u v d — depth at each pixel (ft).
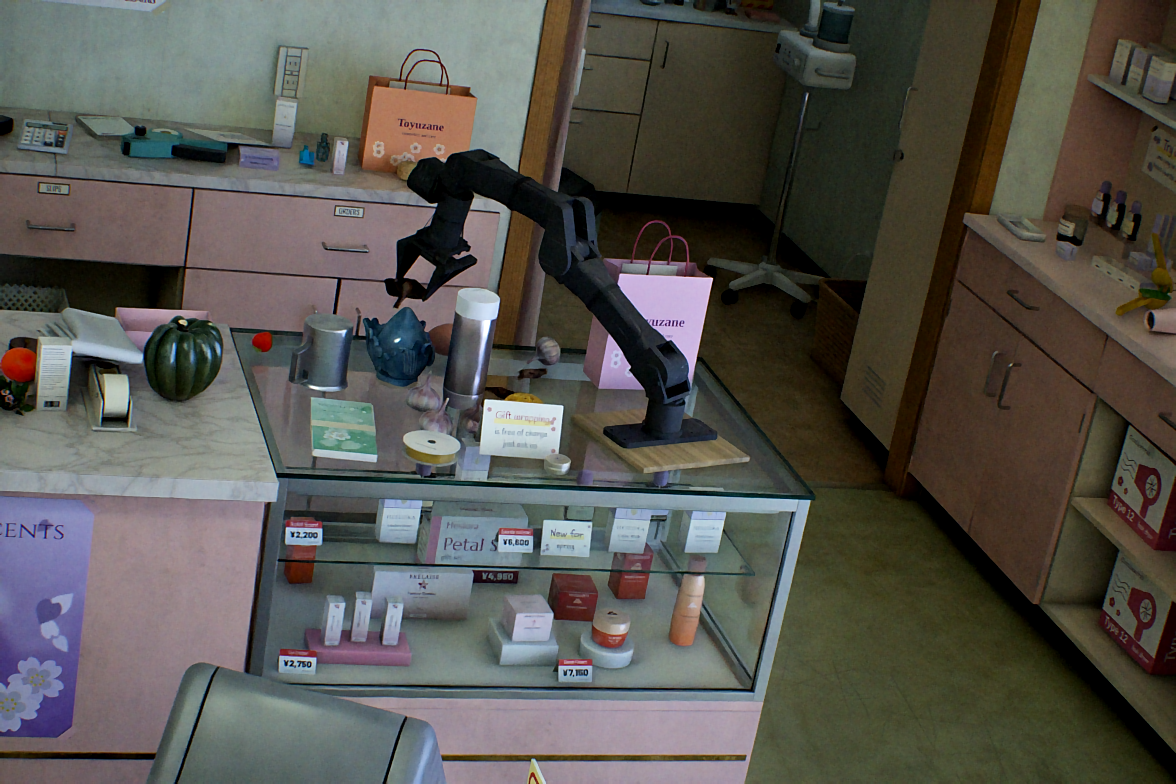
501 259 17.756
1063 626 17.001
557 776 11.916
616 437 11.728
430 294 12.608
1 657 10.704
